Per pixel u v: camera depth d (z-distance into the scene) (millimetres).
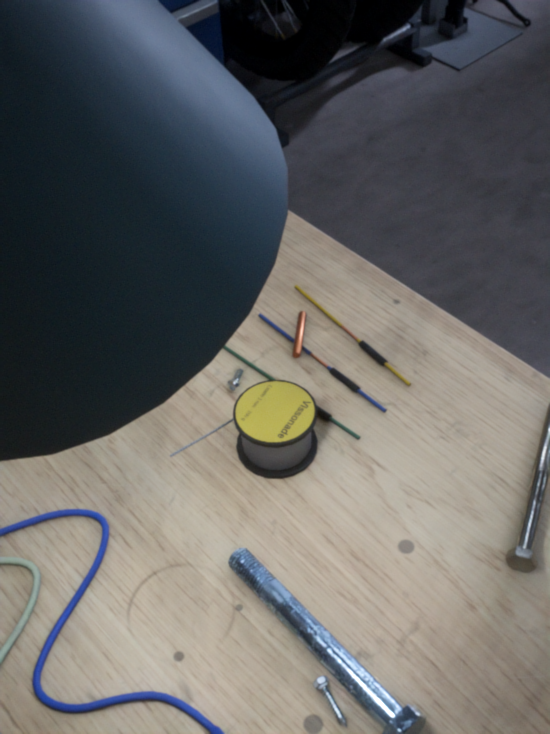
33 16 194
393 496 597
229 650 531
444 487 600
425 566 562
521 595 547
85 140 207
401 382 661
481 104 2291
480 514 585
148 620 545
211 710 508
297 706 508
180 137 229
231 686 516
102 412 243
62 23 199
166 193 226
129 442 633
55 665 528
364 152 2174
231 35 2276
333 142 2205
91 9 206
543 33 2508
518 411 640
